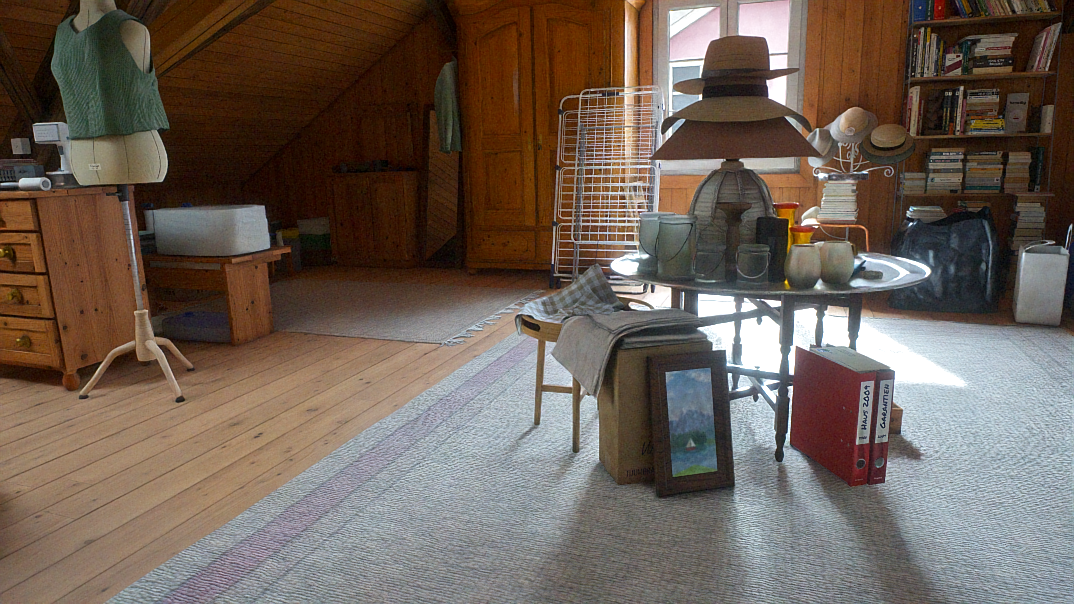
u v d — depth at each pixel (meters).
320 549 1.581
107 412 2.520
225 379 2.874
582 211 4.778
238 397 2.648
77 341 2.769
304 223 5.888
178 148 5.194
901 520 1.631
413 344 3.341
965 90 4.310
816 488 1.801
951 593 1.357
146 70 2.509
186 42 2.960
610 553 1.535
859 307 1.981
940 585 1.383
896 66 4.418
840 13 4.467
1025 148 4.261
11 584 1.478
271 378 2.873
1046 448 1.989
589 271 2.298
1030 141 4.243
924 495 1.745
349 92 5.890
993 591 1.357
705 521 1.657
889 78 4.446
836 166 4.668
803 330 3.375
